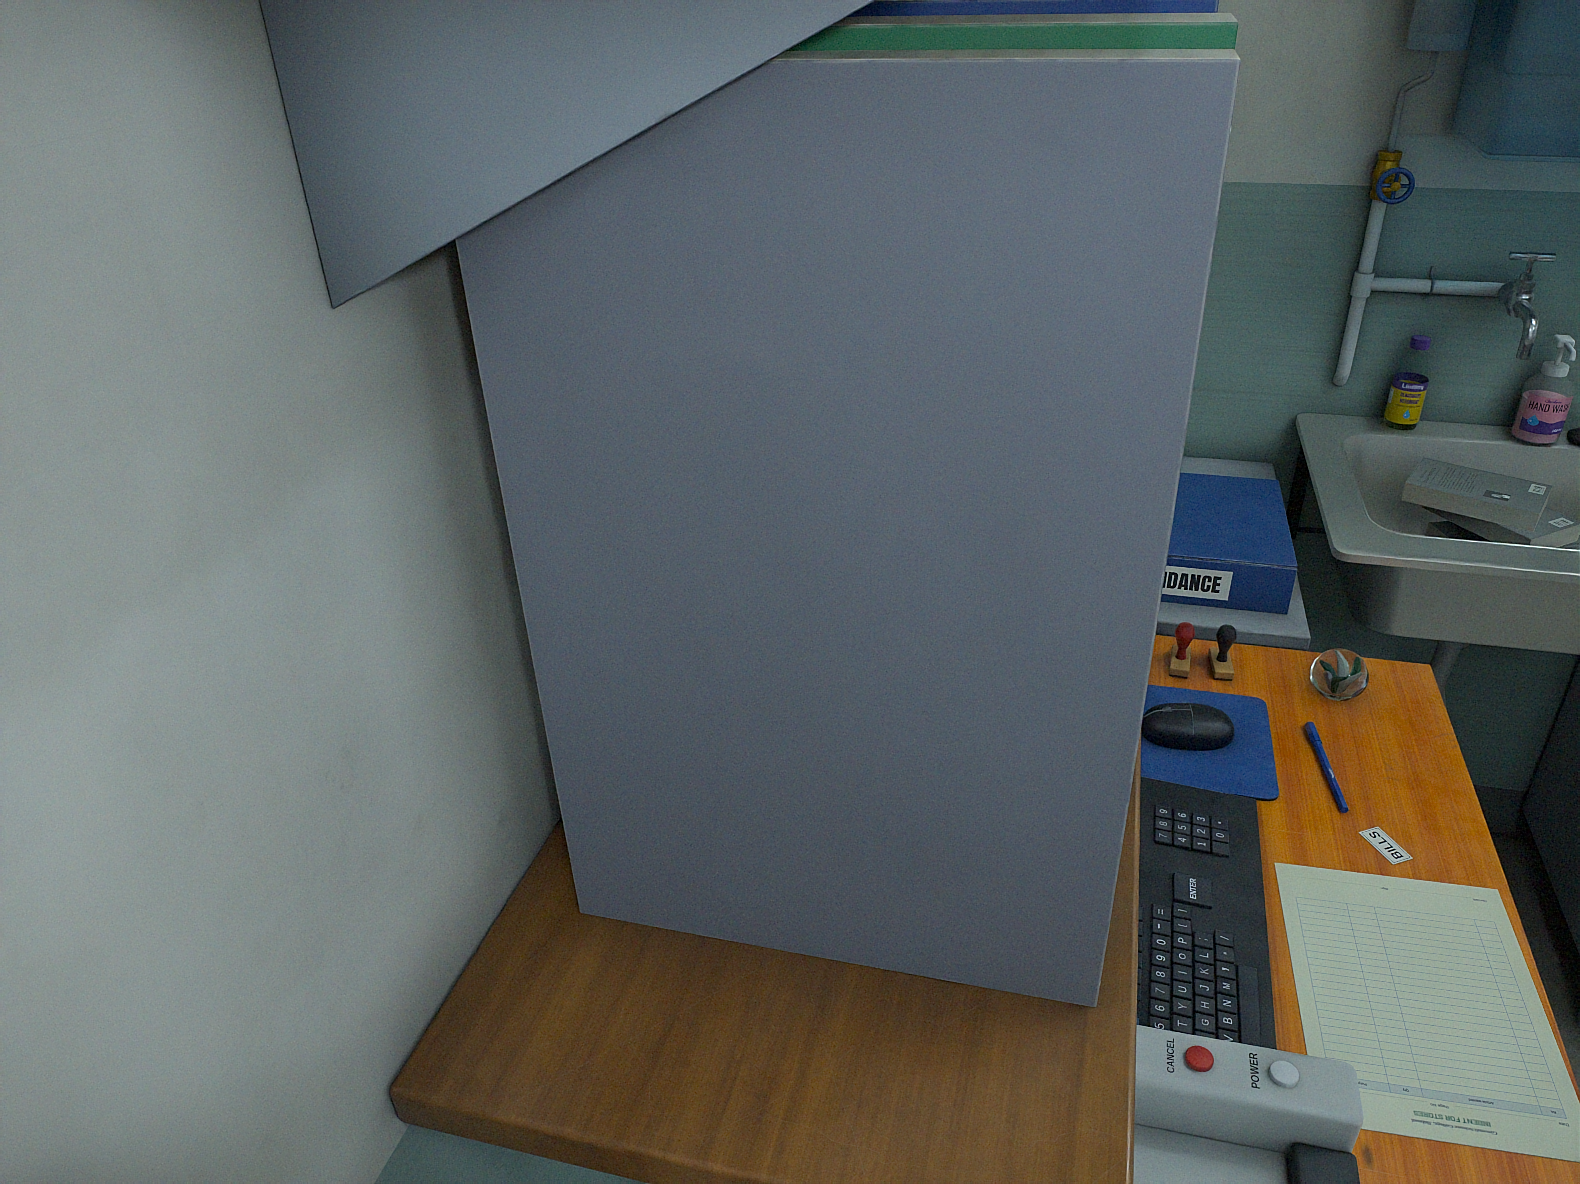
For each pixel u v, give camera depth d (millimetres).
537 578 388
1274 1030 967
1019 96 273
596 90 280
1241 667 1443
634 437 350
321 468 338
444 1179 456
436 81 290
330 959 367
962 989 434
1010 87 272
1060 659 350
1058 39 283
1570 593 1535
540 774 505
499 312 340
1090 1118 386
